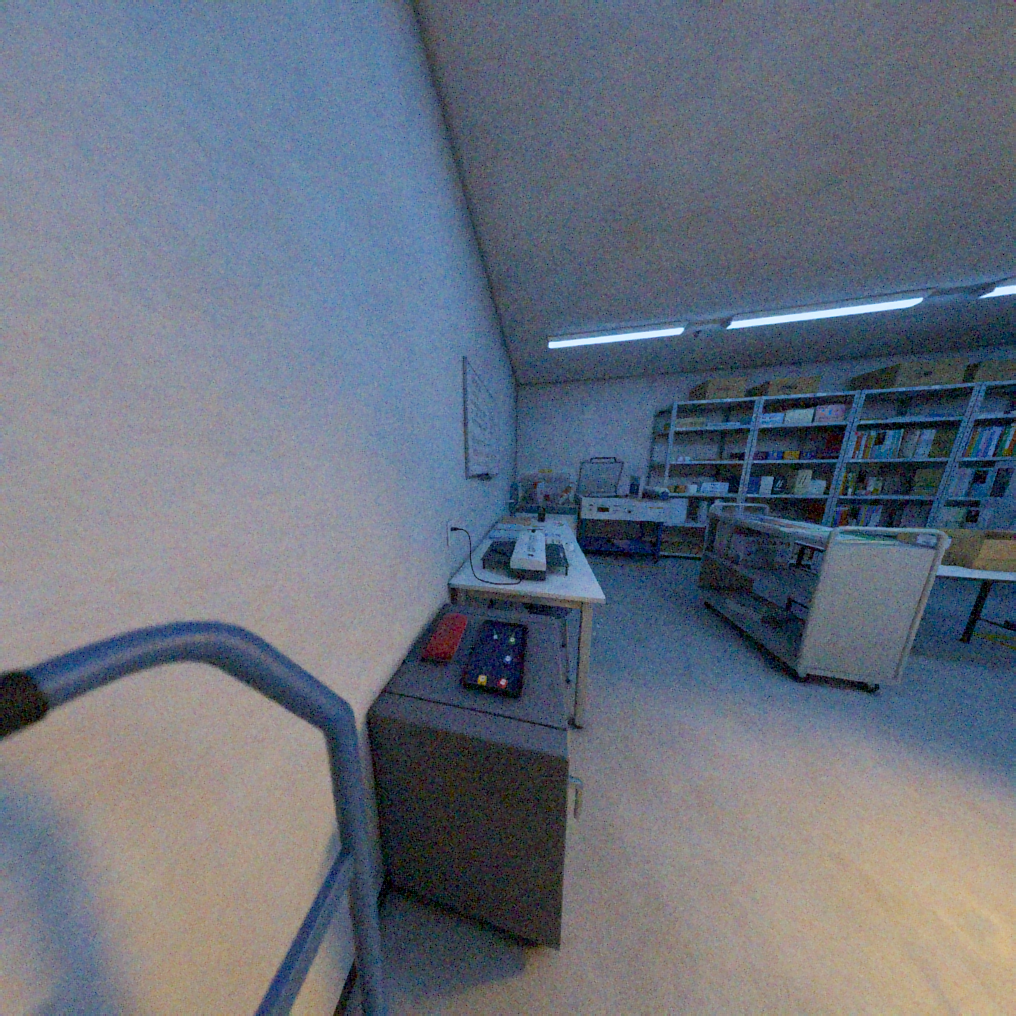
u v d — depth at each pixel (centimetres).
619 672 134.9
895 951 59.7
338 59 43.8
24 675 10.4
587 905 63.9
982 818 82.2
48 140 19.2
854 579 114.7
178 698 26.2
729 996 54.0
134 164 22.8
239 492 30.7
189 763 27.2
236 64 30.0
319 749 43.4
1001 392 256.5
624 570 271.2
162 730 25.2
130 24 22.8
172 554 25.3
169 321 24.8
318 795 43.6
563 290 166.1
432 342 81.9
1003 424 260.3
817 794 86.2
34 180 18.6
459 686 61.2
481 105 83.7
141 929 24.7
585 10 67.7
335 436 44.5
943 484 243.3
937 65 79.1
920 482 261.1
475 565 120.2
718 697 120.9
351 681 50.3
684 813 80.6
